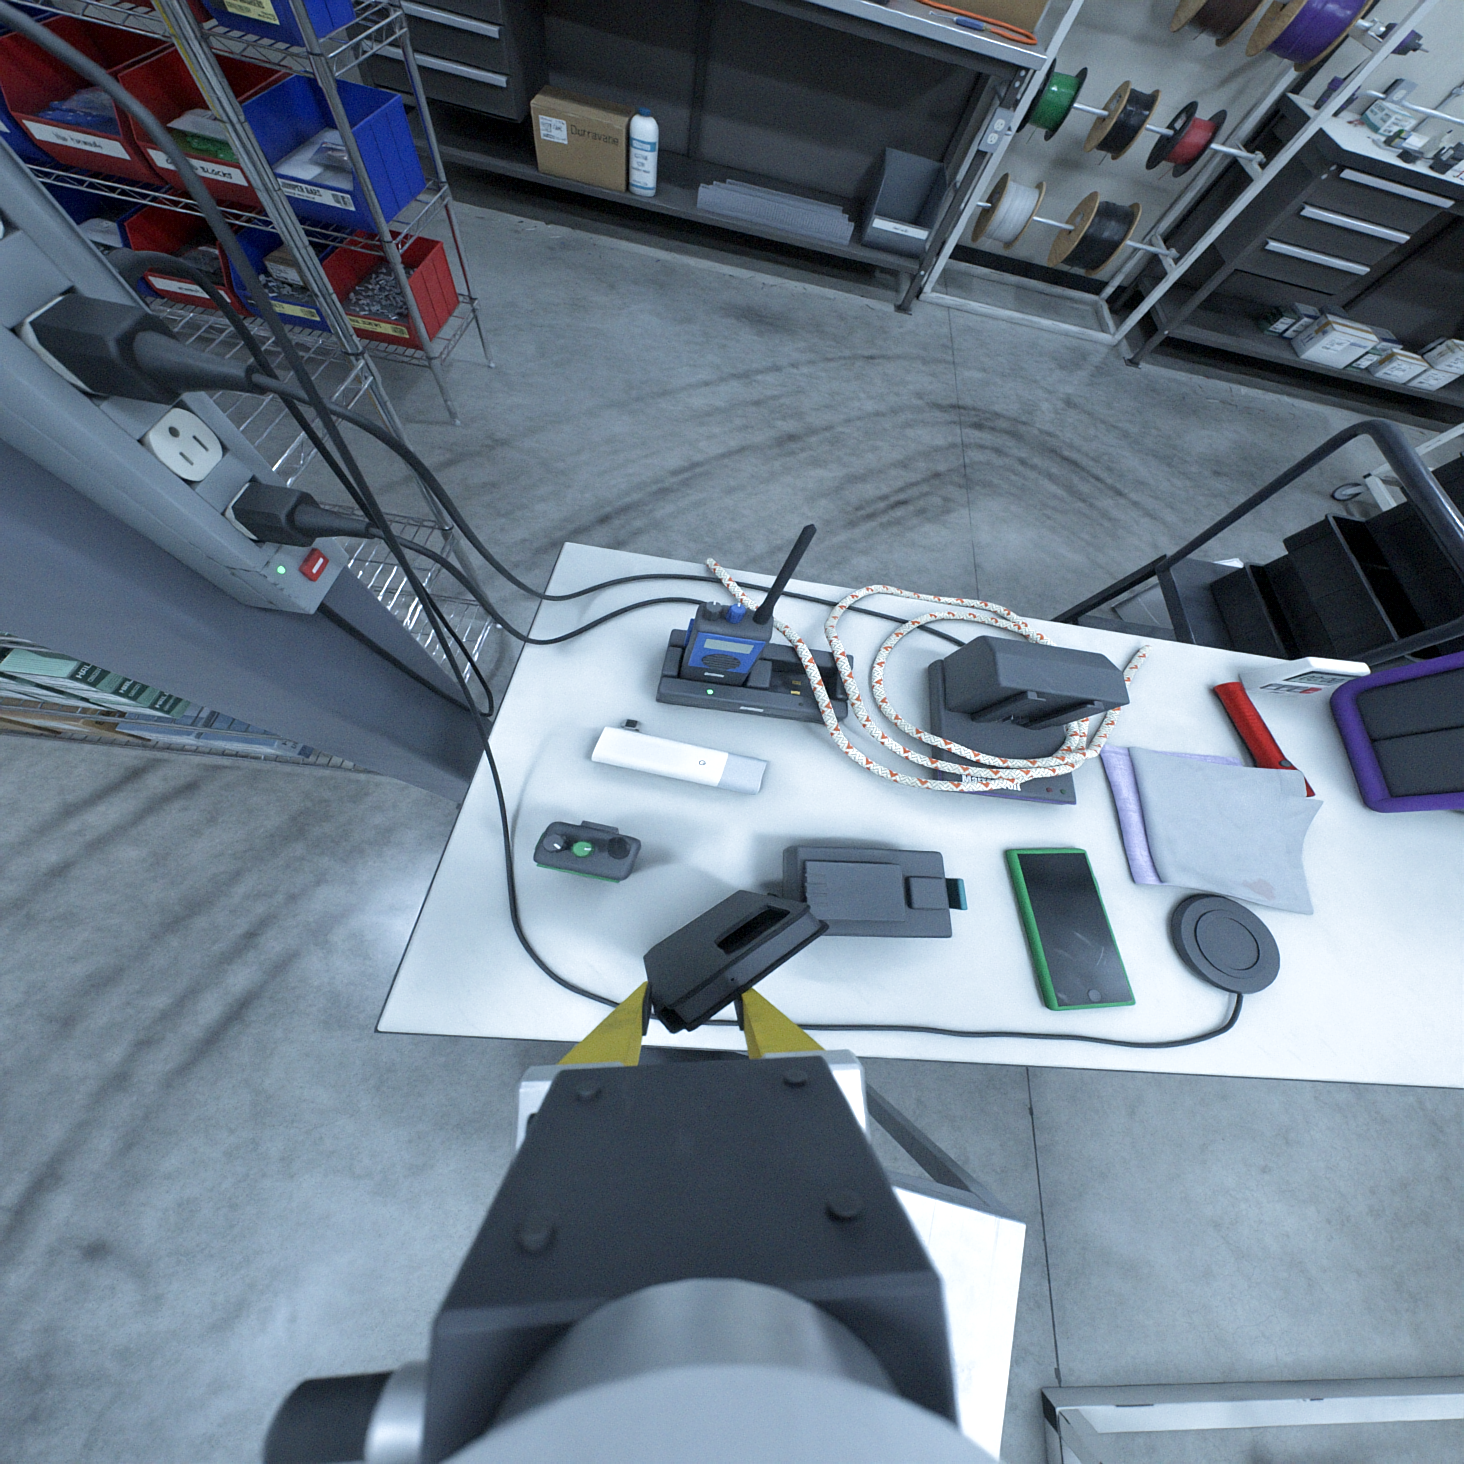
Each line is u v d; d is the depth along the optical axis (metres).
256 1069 0.968
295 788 1.188
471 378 1.874
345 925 1.089
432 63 1.905
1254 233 2.251
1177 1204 1.117
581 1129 0.115
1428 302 2.826
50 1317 0.804
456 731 0.709
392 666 0.508
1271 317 2.706
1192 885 0.459
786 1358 0.065
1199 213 2.536
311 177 1.177
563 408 1.885
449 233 2.246
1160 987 0.429
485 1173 0.957
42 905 1.021
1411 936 0.490
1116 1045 0.401
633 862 0.297
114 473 0.209
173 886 1.070
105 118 1.137
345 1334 0.846
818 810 0.447
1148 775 0.504
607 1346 0.067
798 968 0.390
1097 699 0.428
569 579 0.509
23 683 0.663
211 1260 0.857
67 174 1.164
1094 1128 1.154
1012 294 2.880
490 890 0.379
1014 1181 1.086
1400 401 3.108
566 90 2.114
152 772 1.154
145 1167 0.890
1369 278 2.746
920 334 2.528
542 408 1.867
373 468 1.624
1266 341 2.693
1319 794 0.547
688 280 2.396
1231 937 0.449
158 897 1.057
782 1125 0.115
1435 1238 1.170
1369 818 0.544
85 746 1.155
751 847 0.424
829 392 2.196
